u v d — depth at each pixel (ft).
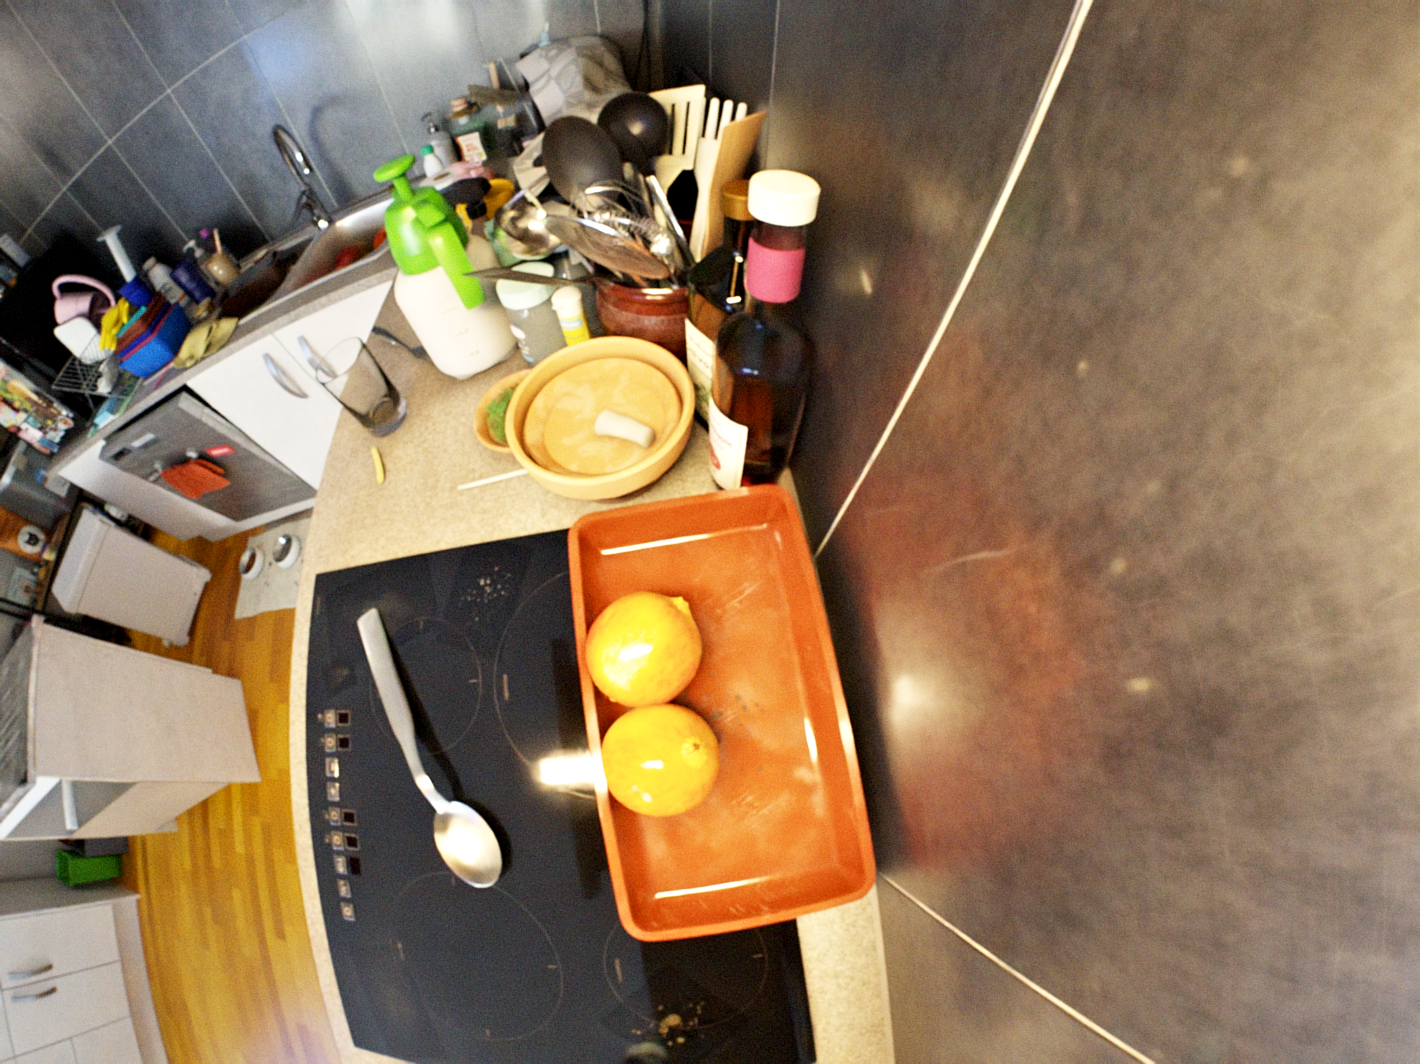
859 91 0.500
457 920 1.007
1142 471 0.281
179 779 2.484
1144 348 0.247
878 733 1.022
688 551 1.384
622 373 1.443
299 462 3.780
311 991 2.652
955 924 0.615
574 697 1.281
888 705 0.953
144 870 2.804
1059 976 0.329
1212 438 0.203
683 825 1.097
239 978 2.508
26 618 2.424
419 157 2.788
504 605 1.385
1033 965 0.384
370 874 1.039
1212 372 0.189
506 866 1.086
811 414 1.215
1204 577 0.226
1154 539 0.277
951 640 0.670
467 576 1.423
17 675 1.224
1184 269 0.183
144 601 3.433
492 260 1.412
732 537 1.398
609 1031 0.883
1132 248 0.222
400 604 1.387
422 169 2.913
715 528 1.395
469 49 2.014
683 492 1.542
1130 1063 0.173
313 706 1.244
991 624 0.557
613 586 1.347
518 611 1.378
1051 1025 0.310
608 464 1.328
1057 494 0.401
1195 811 0.213
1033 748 0.462
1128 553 0.310
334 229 2.765
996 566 0.534
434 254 1.132
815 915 1.044
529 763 1.207
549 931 1.013
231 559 4.718
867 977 0.951
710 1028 0.891
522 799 1.166
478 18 1.790
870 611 1.015
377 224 2.953
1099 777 0.342
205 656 4.158
